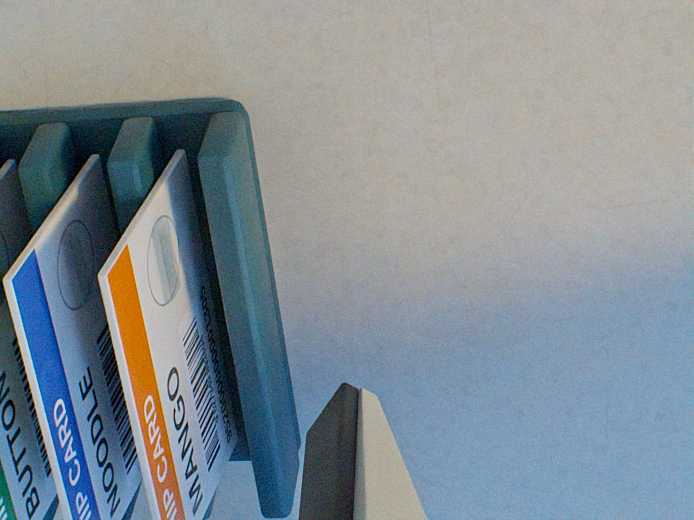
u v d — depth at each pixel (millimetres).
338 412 167
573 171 404
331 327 433
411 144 404
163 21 392
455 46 389
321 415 172
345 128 403
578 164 403
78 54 398
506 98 395
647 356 430
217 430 427
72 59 399
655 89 391
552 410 441
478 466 453
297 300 430
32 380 372
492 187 408
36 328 371
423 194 411
